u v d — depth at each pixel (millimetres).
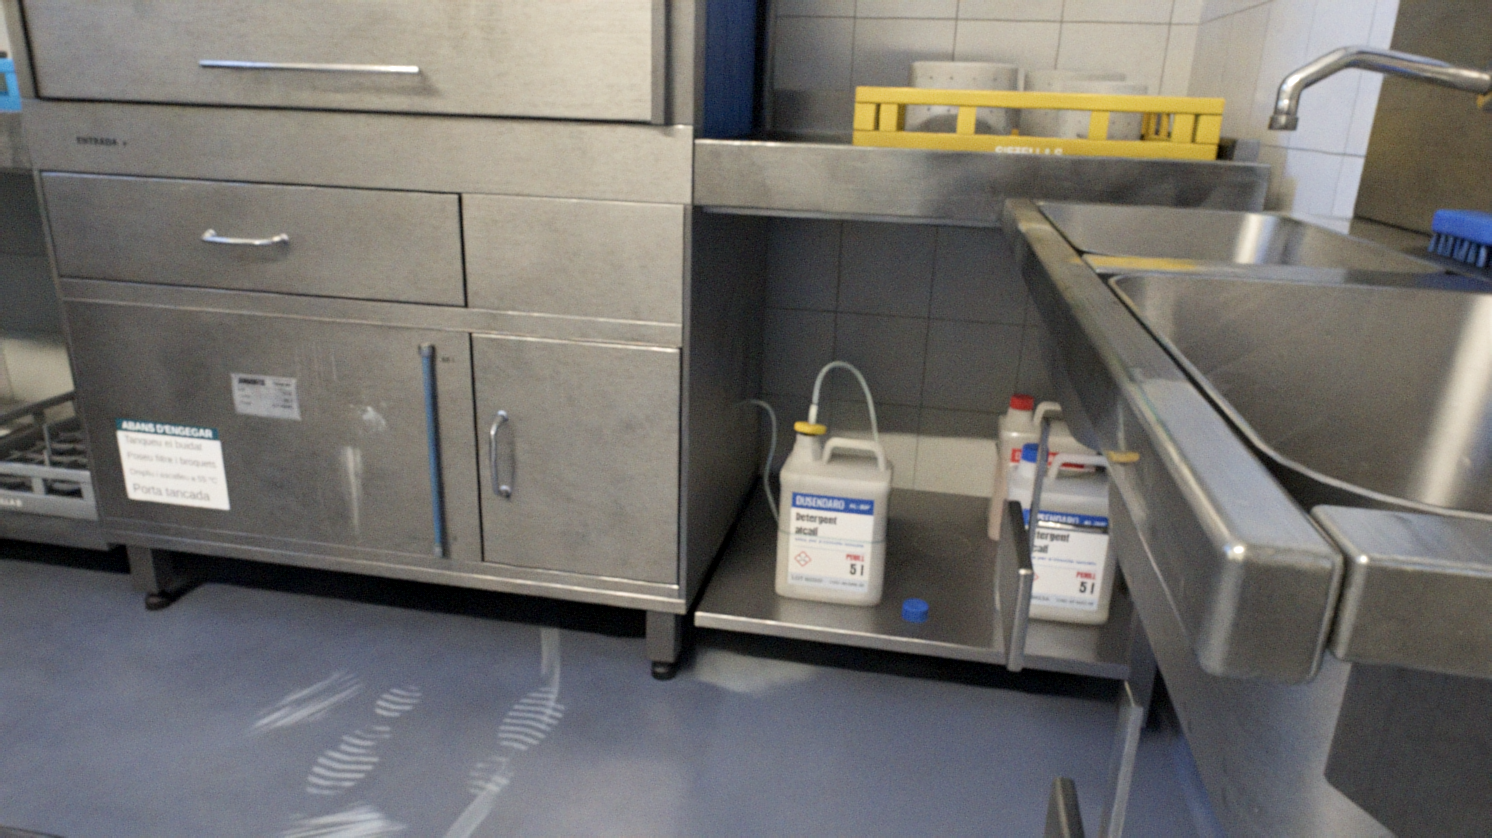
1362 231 922
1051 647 1573
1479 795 257
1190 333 645
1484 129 827
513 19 1368
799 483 1628
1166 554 295
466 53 1394
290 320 1596
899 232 2093
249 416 1666
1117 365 409
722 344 1720
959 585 1766
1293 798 331
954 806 1424
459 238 1497
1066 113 1478
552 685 1681
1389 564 236
